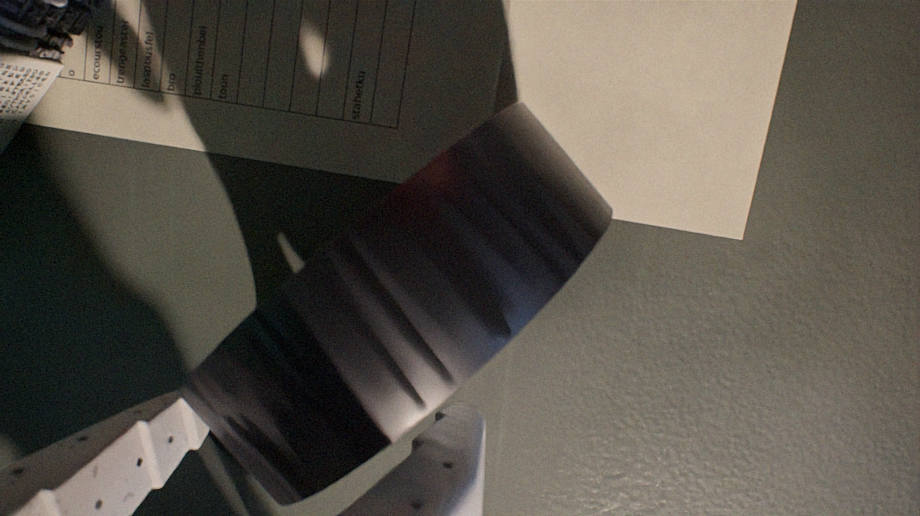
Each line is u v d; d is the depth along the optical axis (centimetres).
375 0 14.6
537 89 14.6
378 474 16.6
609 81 14.5
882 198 14.4
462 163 7.8
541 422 15.9
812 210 14.5
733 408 15.4
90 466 8.7
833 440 15.4
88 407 17.0
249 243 15.9
